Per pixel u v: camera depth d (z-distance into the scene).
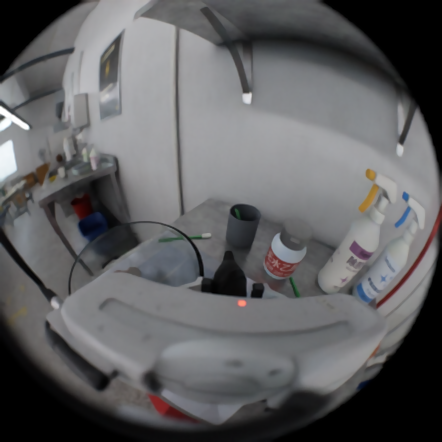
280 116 0.270
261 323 0.060
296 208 0.347
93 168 0.857
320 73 0.149
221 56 0.256
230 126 0.362
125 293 0.077
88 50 0.589
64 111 2.492
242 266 0.280
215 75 0.301
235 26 0.133
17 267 0.802
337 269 0.175
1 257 0.716
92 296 0.063
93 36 0.436
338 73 0.118
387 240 0.167
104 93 0.679
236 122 0.346
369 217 0.128
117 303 0.068
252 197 0.423
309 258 0.280
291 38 0.123
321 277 0.214
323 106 0.192
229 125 0.362
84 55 0.678
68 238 1.465
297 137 0.269
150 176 0.719
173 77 0.355
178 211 0.656
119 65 0.467
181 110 0.428
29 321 0.393
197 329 0.059
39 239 1.344
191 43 0.264
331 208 0.279
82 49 0.660
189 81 0.353
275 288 0.232
